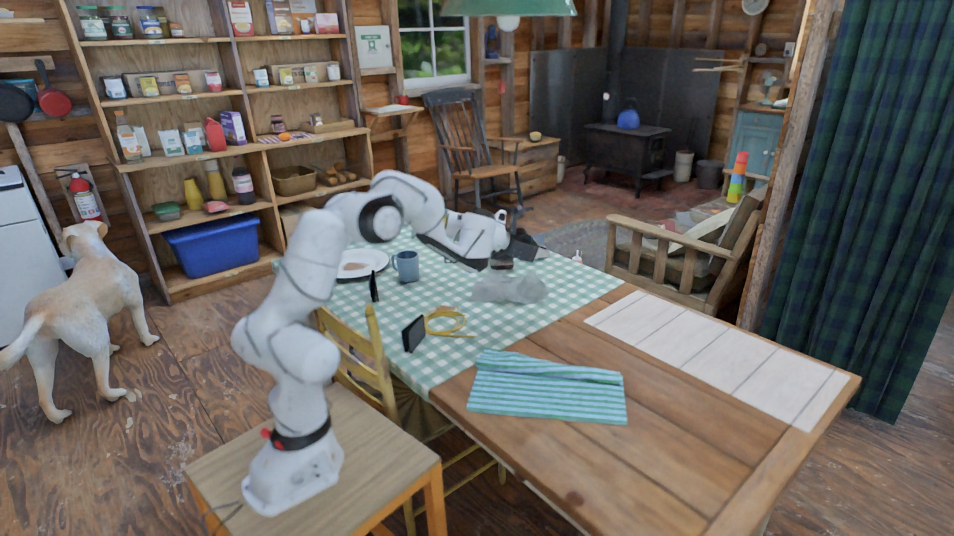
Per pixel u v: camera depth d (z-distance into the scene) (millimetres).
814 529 1768
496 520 1807
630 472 1069
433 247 1325
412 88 4378
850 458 2049
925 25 1625
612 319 1603
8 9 2668
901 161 1782
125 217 3311
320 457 1143
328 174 3717
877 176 1843
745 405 1251
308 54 3596
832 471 1992
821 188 1984
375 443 1271
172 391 2441
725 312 3057
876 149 1823
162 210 3061
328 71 3508
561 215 4553
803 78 1914
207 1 3100
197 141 3028
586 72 5593
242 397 2400
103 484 1957
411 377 1359
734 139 4738
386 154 4452
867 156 1835
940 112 1678
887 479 1956
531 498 1889
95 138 3078
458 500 1883
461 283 1826
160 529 1783
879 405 2096
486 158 4863
